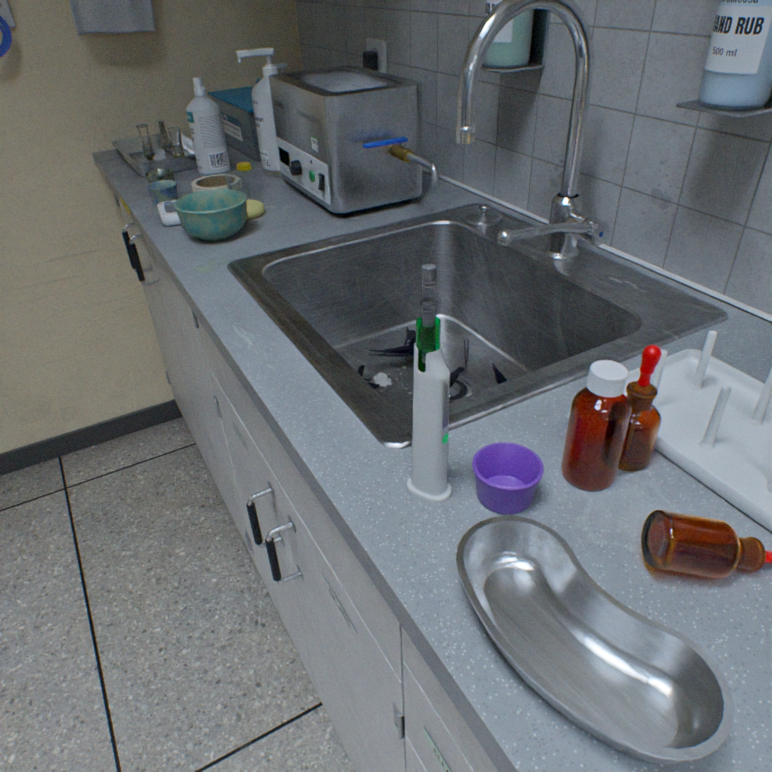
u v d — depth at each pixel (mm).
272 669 1380
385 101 1055
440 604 459
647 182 877
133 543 1696
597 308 862
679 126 808
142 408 2082
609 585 467
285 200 1239
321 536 767
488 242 1037
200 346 1177
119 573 1614
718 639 428
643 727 381
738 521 514
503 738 380
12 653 1437
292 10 1710
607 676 408
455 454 595
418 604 460
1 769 1229
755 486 540
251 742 1254
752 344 736
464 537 464
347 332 1116
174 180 1382
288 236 1078
